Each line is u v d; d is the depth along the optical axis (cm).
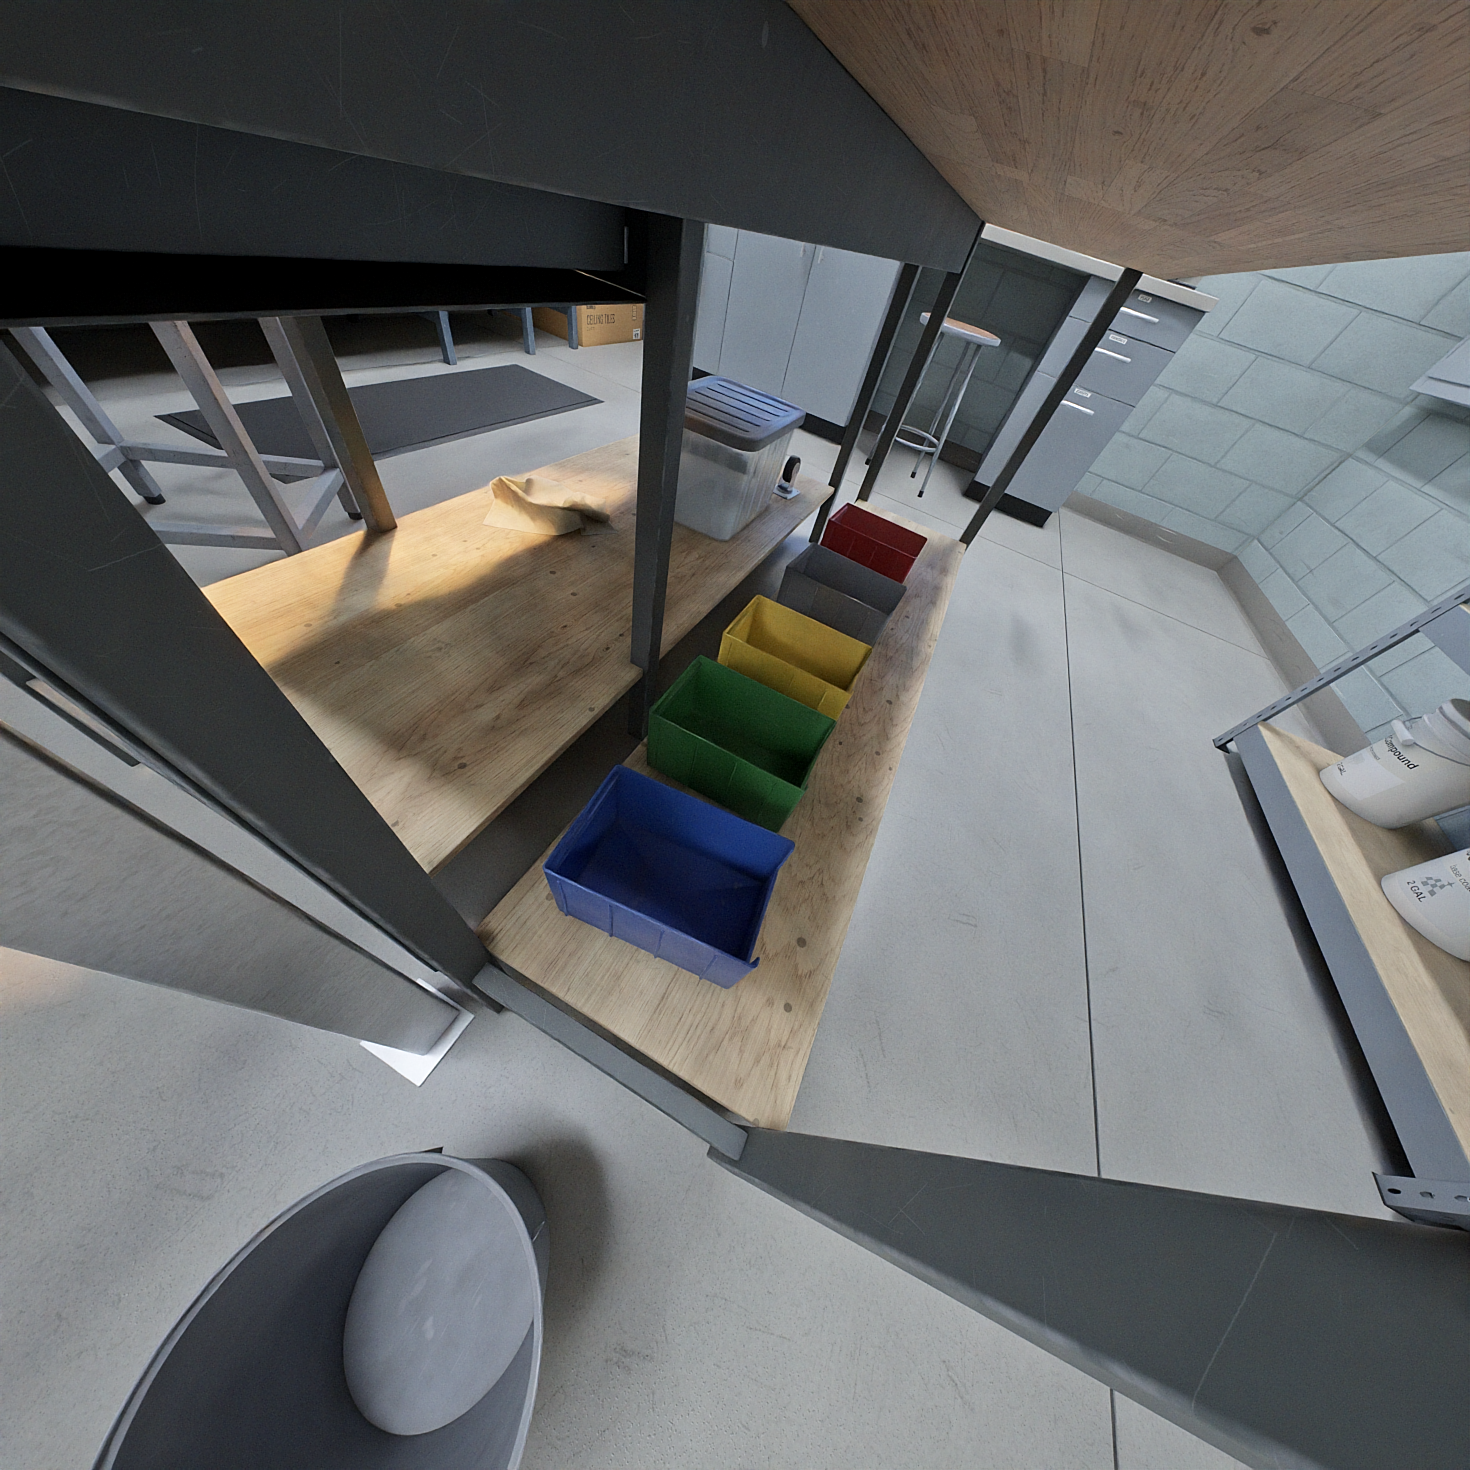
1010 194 61.9
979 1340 54.4
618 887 57.1
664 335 46.6
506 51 15.9
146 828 20.6
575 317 254.8
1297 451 218.4
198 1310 29.7
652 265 43.2
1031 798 112.9
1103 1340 11.5
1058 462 216.2
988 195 68.8
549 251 36.8
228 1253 47.1
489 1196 53.0
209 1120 52.4
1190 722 151.1
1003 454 223.2
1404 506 175.8
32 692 60.8
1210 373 214.7
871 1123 65.2
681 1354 49.2
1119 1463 50.9
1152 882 104.3
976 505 242.0
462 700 70.1
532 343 239.6
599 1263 51.9
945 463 278.7
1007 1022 78.0
